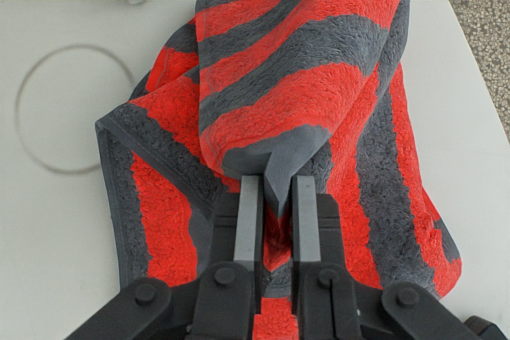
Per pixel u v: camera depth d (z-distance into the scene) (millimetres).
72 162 267
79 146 268
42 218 264
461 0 1047
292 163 147
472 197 263
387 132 253
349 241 246
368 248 242
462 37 271
